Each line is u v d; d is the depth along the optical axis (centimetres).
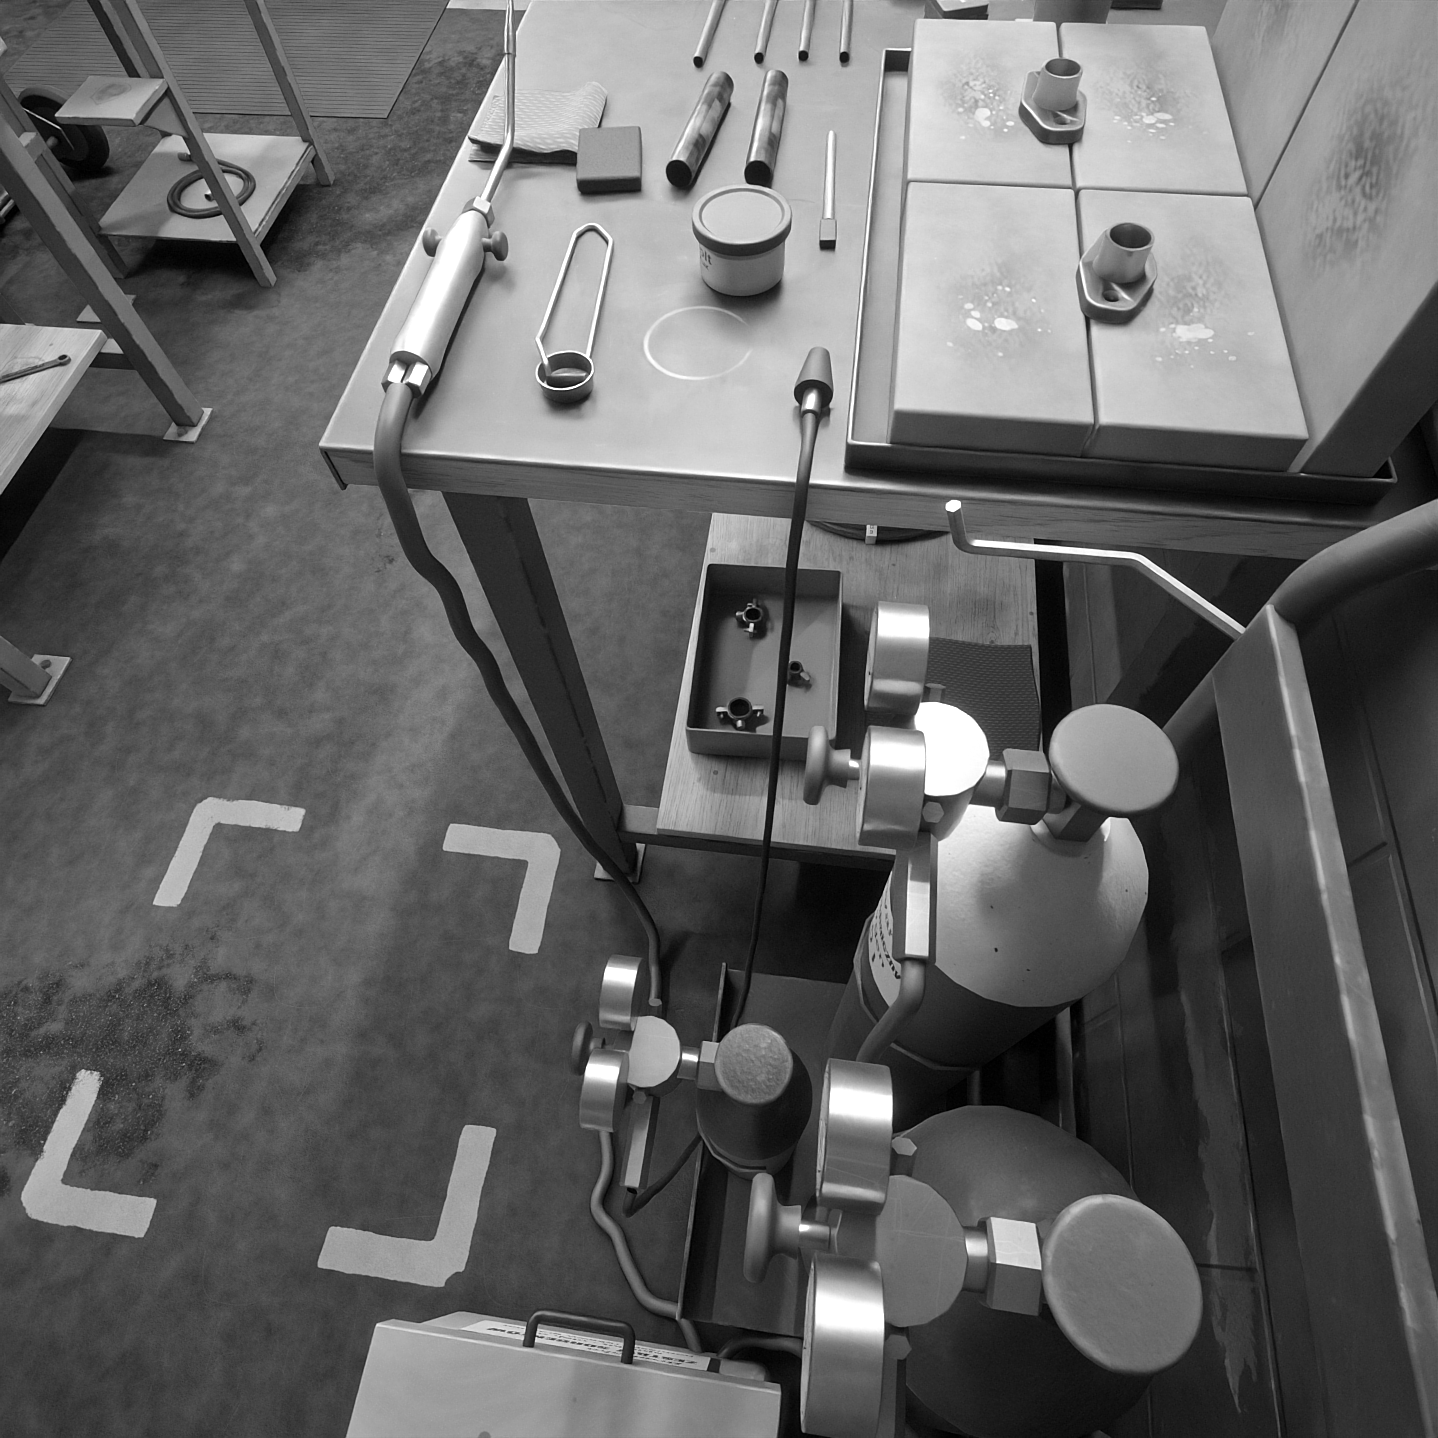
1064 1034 67.4
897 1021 40.4
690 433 57.2
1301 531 53.2
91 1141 121.6
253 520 174.9
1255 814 41.3
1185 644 70.1
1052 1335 37.3
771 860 137.8
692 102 76.1
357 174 231.3
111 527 175.2
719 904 134.7
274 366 196.5
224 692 155.9
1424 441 54.9
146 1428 106.2
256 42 265.8
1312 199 53.3
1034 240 58.6
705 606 132.6
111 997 130.9
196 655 159.9
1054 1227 32.1
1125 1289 31.1
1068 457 52.5
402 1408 86.9
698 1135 102.9
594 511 173.2
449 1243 114.4
